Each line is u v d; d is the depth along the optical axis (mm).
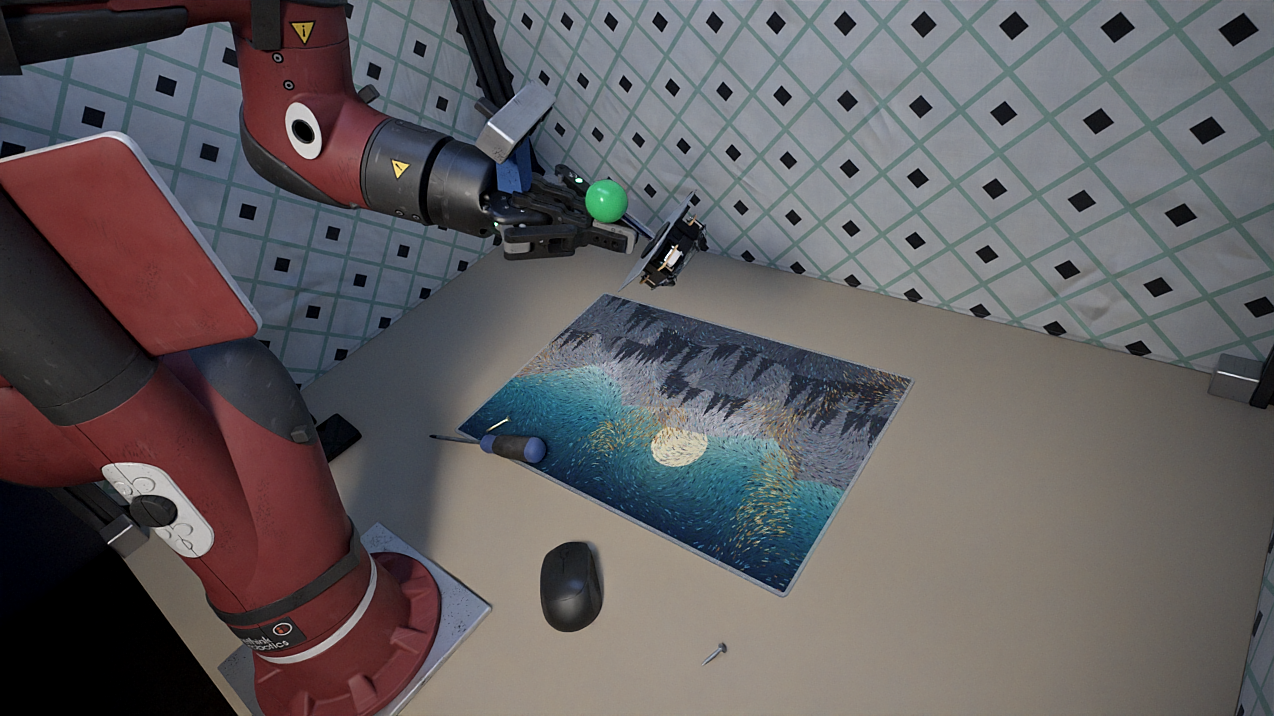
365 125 575
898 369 926
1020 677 614
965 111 805
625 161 1219
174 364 583
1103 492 731
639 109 1121
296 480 618
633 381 1014
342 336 1202
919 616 674
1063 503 731
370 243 1193
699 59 989
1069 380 853
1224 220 710
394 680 715
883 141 893
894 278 1018
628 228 584
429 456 985
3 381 539
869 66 843
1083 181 773
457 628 757
